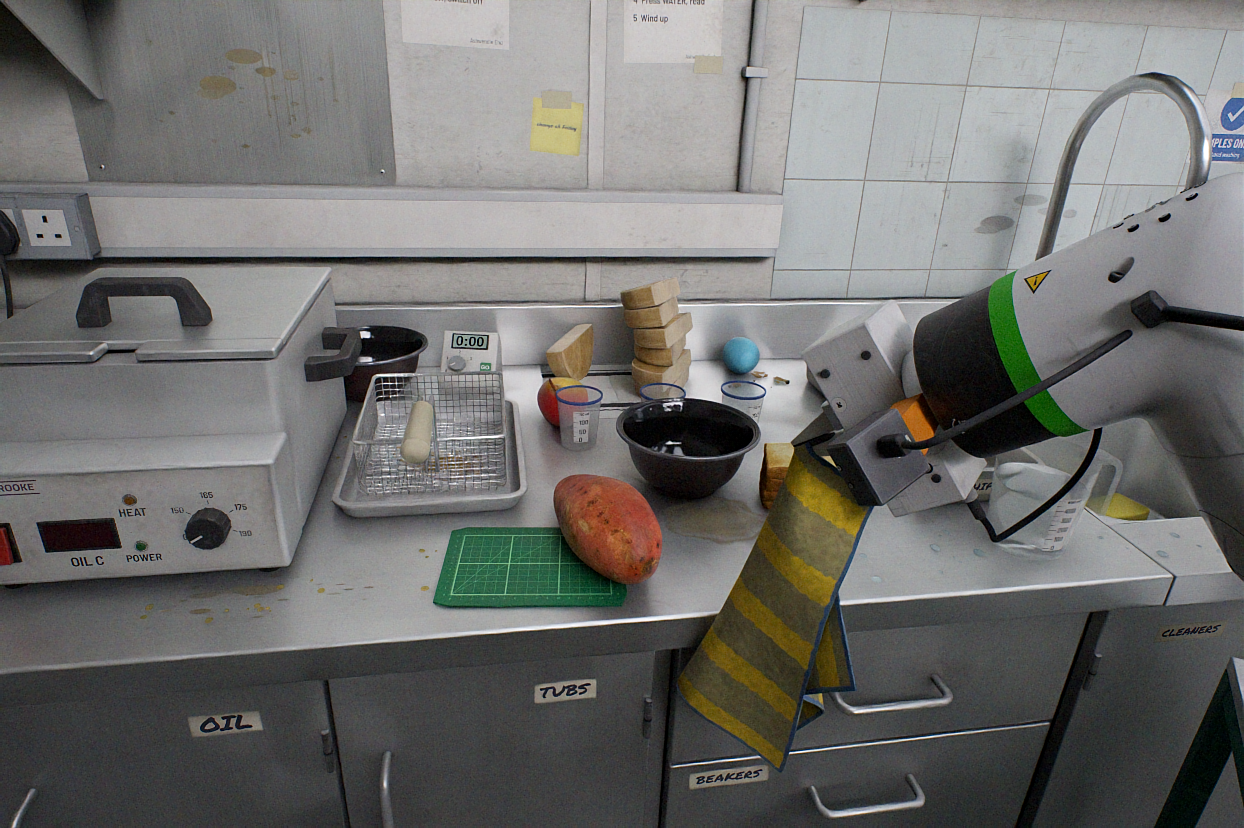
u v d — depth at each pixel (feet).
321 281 3.058
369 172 3.815
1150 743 3.149
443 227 3.868
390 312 4.009
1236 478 1.301
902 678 2.753
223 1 3.430
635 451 2.930
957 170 4.320
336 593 2.399
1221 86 4.382
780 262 4.364
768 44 3.890
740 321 4.361
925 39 4.003
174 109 3.567
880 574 2.600
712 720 2.298
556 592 2.430
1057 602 2.613
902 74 4.055
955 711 2.871
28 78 3.428
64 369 2.271
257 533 2.371
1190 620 2.886
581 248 4.032
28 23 2.938
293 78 3.597
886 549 2.738
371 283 4.038
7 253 3.456
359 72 3.632
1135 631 2.859
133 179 3.654
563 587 2.454
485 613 2.340
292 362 2.553
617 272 4.236
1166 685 3.016
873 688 2.749
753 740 2.229
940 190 4.351
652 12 3.741
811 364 1.770
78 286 2.859
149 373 2.316
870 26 3.931
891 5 3.914
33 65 3.412
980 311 1.502
